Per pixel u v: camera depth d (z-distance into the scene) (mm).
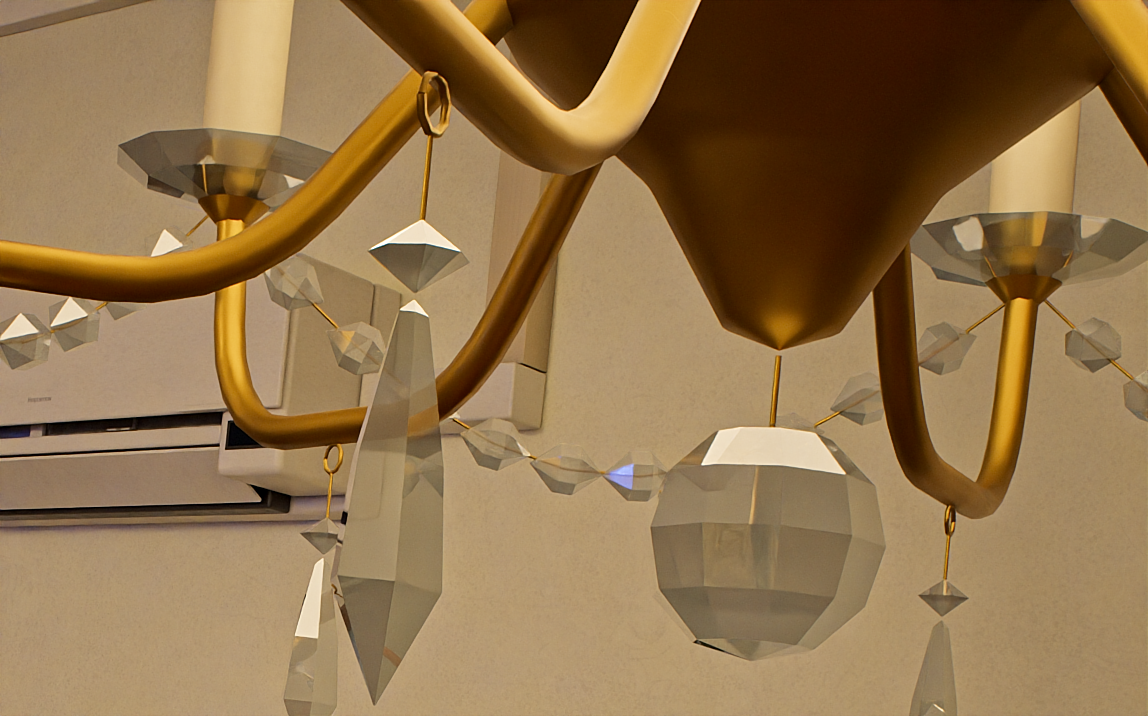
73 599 2946
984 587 2105
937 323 2165
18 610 3017
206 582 2787
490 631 2485
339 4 2739
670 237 2381
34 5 3075
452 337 2565
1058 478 2068
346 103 2714
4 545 3050
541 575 2447
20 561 3025
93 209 3001
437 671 2529
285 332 2468
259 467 2485
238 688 2731
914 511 2161
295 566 2690
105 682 2889
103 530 2922
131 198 2953
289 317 2471
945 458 2145
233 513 2682
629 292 2409
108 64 3011
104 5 3001
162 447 2607
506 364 2430
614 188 2436
